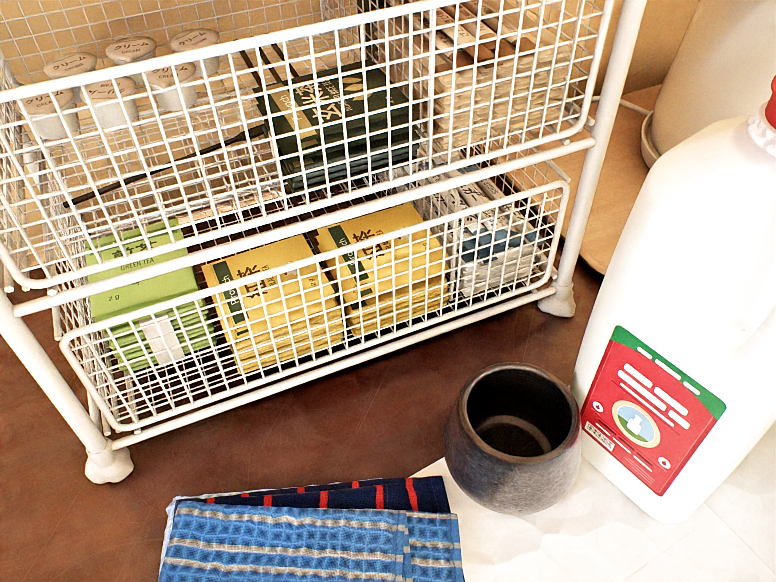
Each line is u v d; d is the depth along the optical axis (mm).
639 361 328
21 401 467
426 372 472
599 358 354
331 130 333
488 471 358
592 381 368
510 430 428
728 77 511
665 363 313
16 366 489
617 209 581
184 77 400
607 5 331
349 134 340
